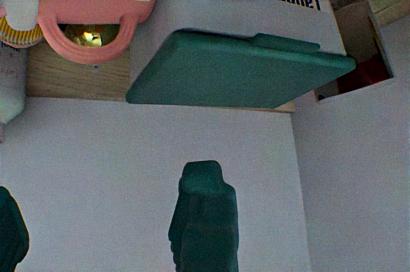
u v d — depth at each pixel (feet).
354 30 1.264
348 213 1.751
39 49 1.366
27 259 1.230
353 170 1.736
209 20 0.816
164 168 1.613
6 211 0.473
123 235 1.448
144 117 1.616
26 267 1.221
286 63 0.921
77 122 1.450
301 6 0.974
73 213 1.362
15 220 0.492
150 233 1.511
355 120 1.731
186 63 0.860
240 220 1.766
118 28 1.190
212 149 1.770
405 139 1.495
